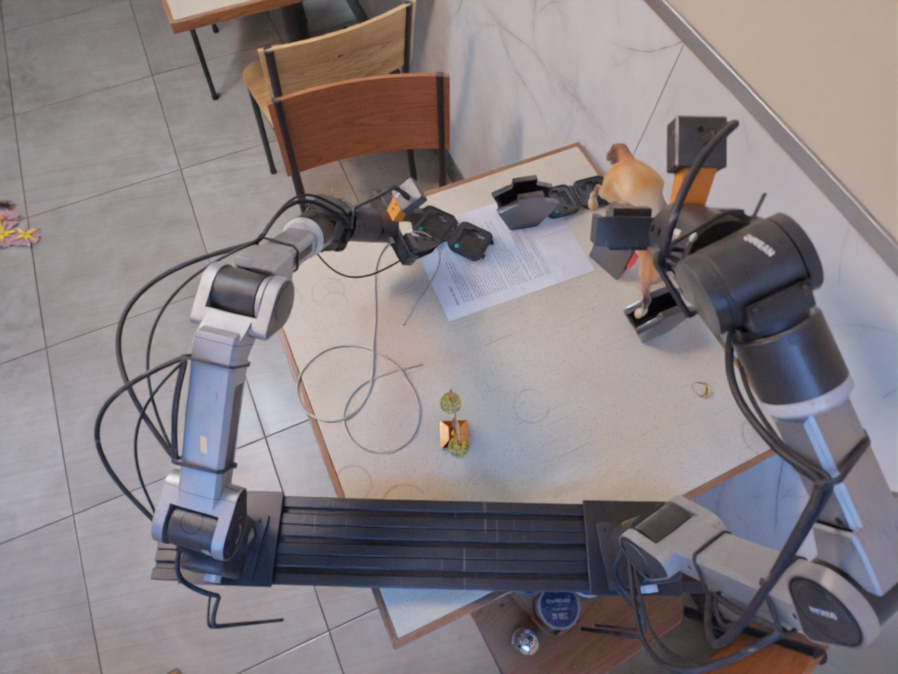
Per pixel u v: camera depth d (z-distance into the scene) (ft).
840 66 2.107
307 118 3.985
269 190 6.751
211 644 4.637
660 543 2.098
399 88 3.996
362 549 2.589
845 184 2.267
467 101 5.597
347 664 4.607
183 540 2.129
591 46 3.473
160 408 5.523
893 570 1.212
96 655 4.568
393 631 2.561
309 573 2.539
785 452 1.267
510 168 3.802
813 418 1.185
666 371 3.171
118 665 4.543
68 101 7.330
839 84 2.137
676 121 1.473
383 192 2.835
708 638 1.548
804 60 2.233
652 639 3.439
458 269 3.426
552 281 3.408
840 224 2.356
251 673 4.554
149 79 7.542
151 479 5.219
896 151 2.031
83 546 4.939
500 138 5.204
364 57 4.459
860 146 2.151
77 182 6.734
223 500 2.133
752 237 1.162
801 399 1.167
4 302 5.989
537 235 3.554
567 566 2.580
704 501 4.190
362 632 4.716
